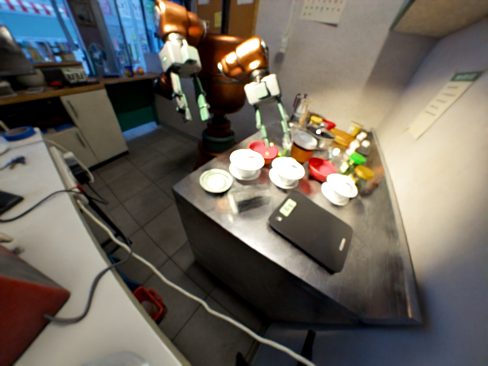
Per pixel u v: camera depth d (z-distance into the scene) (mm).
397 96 760
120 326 145
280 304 482
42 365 111
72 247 196
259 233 371
